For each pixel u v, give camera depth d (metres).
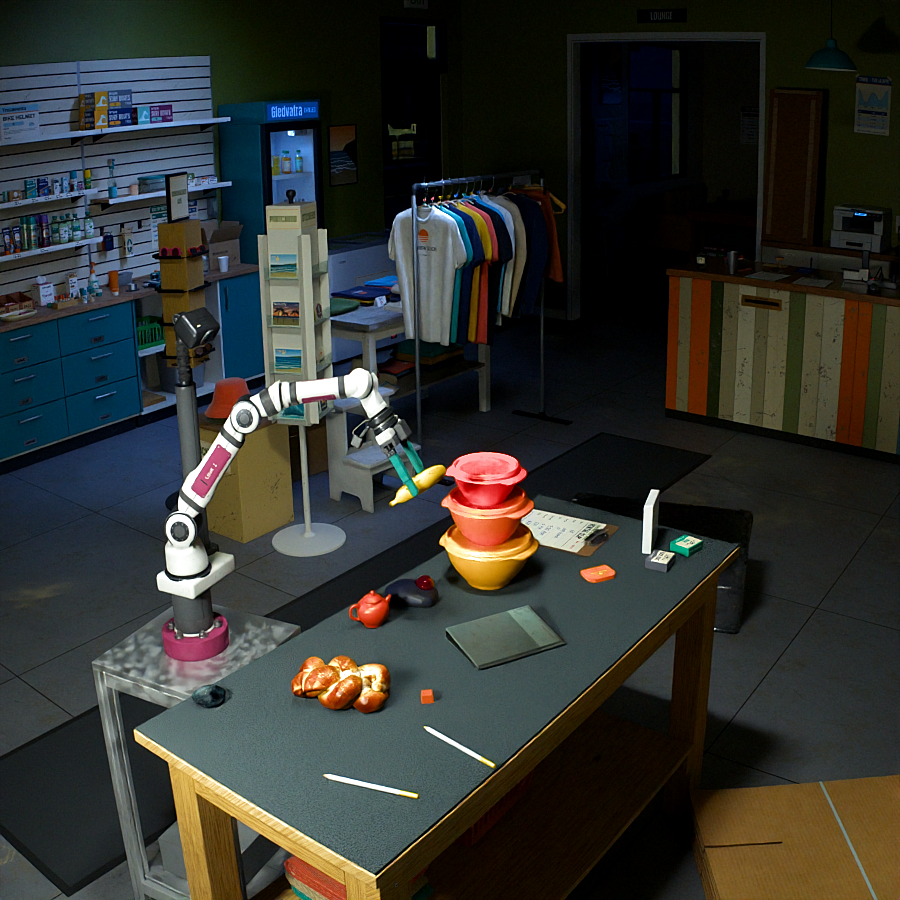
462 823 1.933
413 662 2.312
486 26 9.583
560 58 9.182
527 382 7.753
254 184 7.436
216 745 2.007
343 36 8.489
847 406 6.046
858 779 2.983
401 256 5.718
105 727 2.456
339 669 2.164
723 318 6.439
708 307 6.486
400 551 4.948
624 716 3.592
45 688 3.779
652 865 2.853
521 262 5.977
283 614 4.359
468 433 6.633
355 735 2.044
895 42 7.276
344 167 8.776
